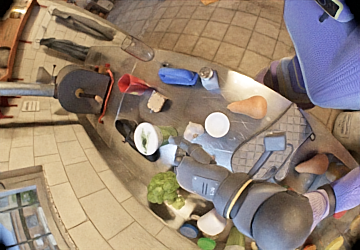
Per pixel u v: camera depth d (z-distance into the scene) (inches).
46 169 12.21
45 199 9.42
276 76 22.78
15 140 9.72
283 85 20.01
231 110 13.56
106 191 16.97
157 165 20.28
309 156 9.49
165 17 56.47
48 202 9.39
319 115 27.16
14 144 9.08
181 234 15.02
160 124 19.41
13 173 6.49
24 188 7.46
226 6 39.40
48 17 15.88
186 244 13.86
